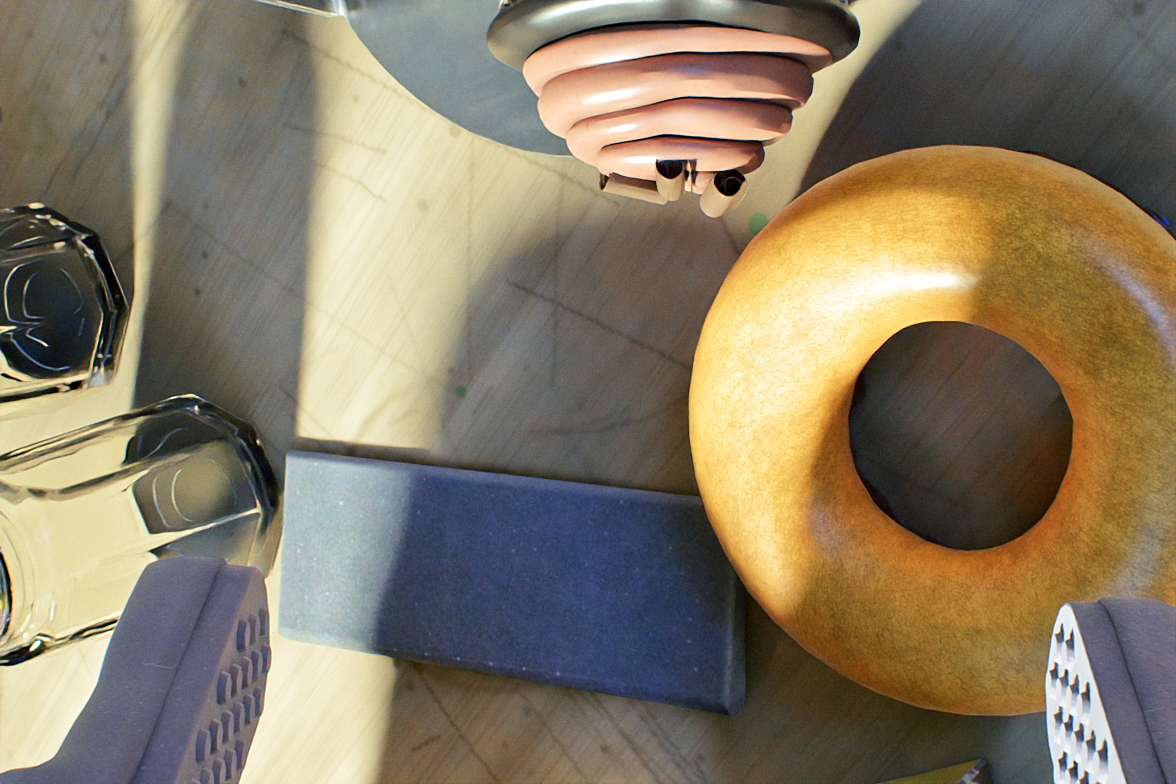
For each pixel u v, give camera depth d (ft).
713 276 1.315
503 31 1.138
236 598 0.606
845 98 1.250
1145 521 1.097
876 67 1.236
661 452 1.357
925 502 1.271
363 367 1.466
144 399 1.574
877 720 1.313
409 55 1.392
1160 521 1.095
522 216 1.378
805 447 1.200
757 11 1.081
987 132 1.210
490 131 1.371
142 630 0.587
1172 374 1.079
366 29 1.405
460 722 1.479
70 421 1.617
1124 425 1.094
